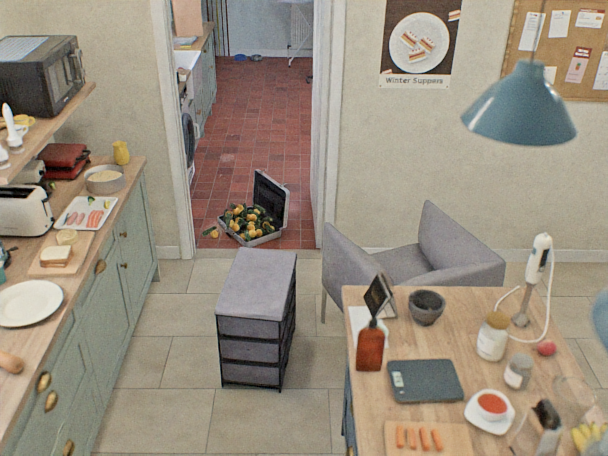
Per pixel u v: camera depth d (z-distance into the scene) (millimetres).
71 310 2232
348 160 3628
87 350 2477
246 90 7041
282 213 4250
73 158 3025
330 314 3551
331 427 2842
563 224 3912
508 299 2276
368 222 3888
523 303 2100
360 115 3463
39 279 2331
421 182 3721
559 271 3979
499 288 2334
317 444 2757
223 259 4027
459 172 3684
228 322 2804
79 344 2387
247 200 4742
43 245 2502
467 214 3860
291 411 2920
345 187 3736
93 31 3176
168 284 3778
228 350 2910
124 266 2920
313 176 4567
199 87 5385
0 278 2280
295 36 8090
